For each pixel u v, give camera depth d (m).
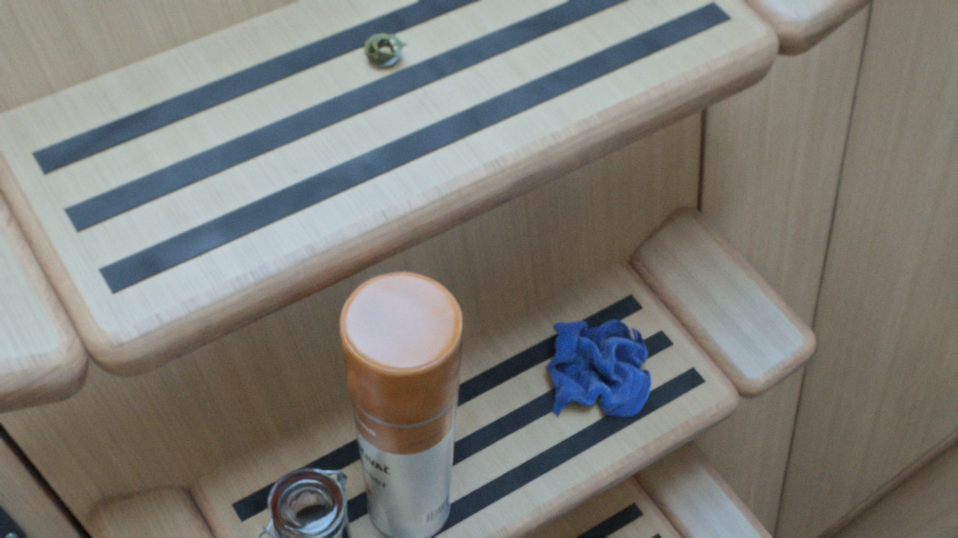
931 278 0.764
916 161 0.719
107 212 0.399
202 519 0.611
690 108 0.462
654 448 0.645
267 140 0.420
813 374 0.965
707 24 0.464
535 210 0.635
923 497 0.941
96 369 0.531
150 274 0.386
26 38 0.411
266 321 0.573
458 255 0.623
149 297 0.382
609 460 0.637
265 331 0.578
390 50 0.442
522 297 0.681
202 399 0.584
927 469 0.915
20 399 0.360
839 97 0.732
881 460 0.938
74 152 0.414
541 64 0.450
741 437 0.995
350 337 0.392
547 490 0.626
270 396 0.612
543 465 0.633
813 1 0.464
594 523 0.889
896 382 0.862
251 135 0.422
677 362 0.674
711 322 0.683
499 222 0.624
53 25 0.413
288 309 0.577
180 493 0.613
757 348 0.668
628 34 0.461
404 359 0.388
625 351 0.653
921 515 0.958
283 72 0.440
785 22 0.469
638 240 0.710
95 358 0.380
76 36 0.421
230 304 0.388
